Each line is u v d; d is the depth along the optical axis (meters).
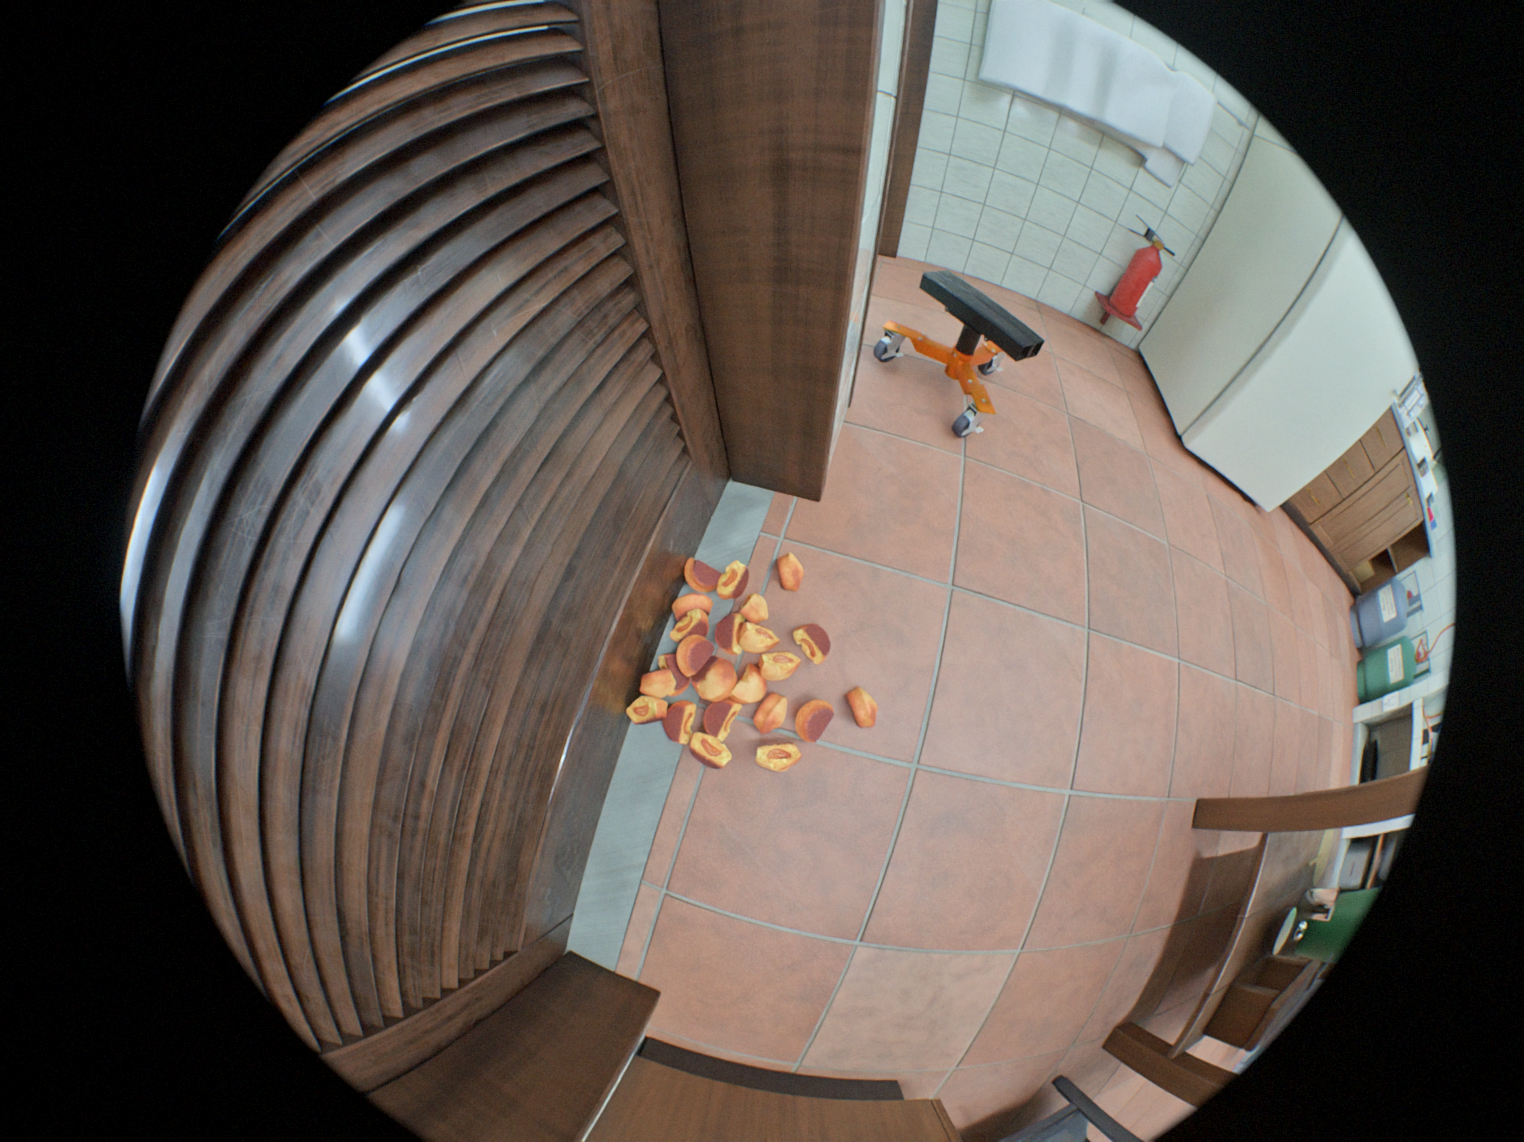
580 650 0.383
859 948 0.424
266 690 0.065
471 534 0.214
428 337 0.126
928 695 0.574
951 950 0.414
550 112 0.090
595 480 0.341
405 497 0.153
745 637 0.552
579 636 0.382
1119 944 0.364
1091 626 0.610
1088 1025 0.282
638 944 0.417
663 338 0.339
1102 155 0.428
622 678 0.484
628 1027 0.272
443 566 0.187
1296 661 0.546
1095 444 0.784
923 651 0.599
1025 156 0.579
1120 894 0.412
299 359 0.056
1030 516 0.695
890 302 0.969
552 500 0.292
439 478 0.170
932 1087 0.273
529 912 0.302
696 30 0.076
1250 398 0.487
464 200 0.092
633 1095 0.183
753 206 0.249
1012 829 0.488
